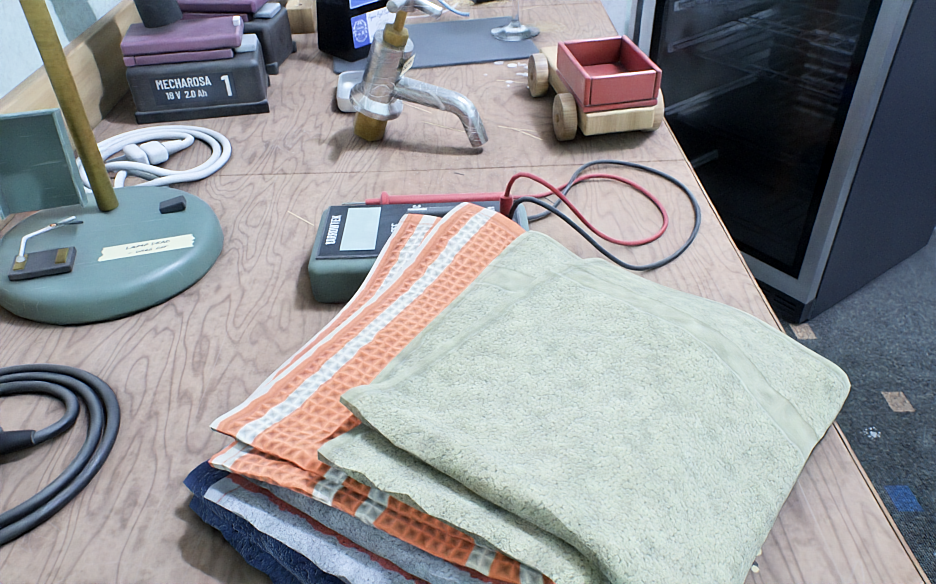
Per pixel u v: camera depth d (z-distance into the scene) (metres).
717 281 0.486
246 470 0.318
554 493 0.276
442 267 0.434
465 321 0.379
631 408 0.320
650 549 0.269
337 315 0.427
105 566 0.335
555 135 0.672
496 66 0.816
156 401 0.417
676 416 0.322
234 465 0.321
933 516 1.389
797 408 0.359
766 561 0.324
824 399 0.370
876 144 1.580
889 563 0.322
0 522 0.350
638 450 0.301
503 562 0.282
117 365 0.442
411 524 0.298
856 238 1.756
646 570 0.260
